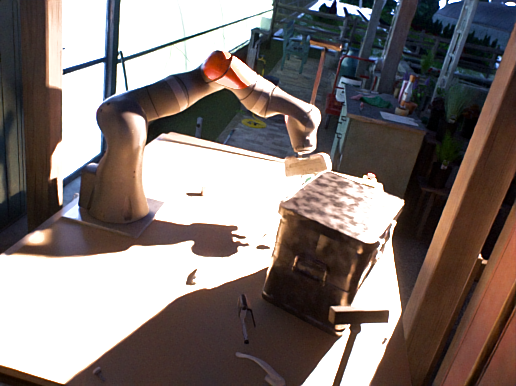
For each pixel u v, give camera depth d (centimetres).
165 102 169.6
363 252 130.2
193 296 147.0
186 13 608.9
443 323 186.8
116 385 112.3
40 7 150.6
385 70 449.6
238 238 183.4
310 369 128.5
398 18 430.1
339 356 135.2
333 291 137.8
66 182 355.1
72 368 114.3
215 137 513.9
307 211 138.0
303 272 141.3
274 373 121.7
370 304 160.6
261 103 181.0
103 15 357.9
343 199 150.8
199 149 261.2
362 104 369.3
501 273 145.1
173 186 213.7
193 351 126.5
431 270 180.4
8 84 262.5
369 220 140.4
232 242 180.0
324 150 543.9
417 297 189.9
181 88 170.0
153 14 498.7
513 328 131.0
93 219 173.9
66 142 345.6
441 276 178.8
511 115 152.2
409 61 1046.3
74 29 321.6
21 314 127.0
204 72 175.9
